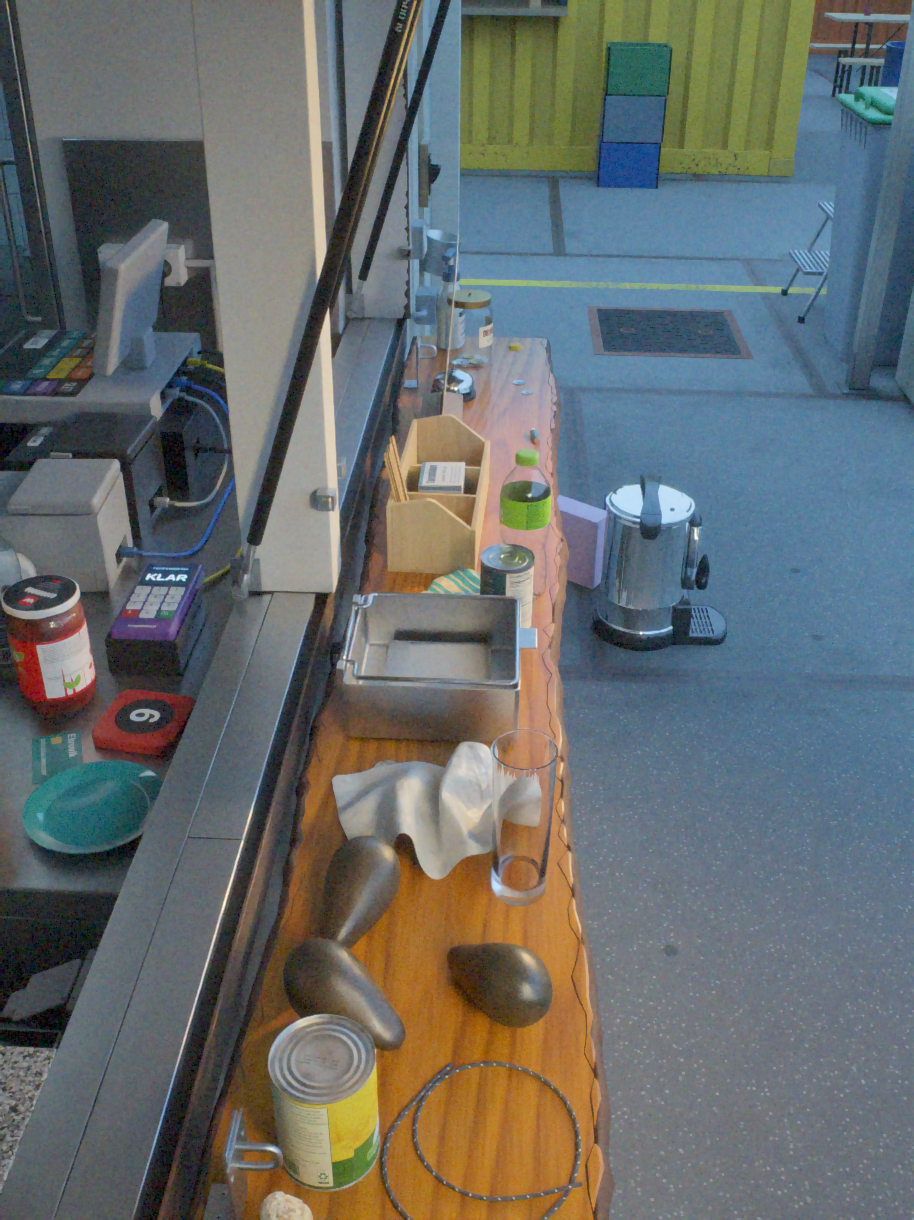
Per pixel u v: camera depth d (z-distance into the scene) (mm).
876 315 4647
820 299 5866
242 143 1270
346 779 1259
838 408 4652
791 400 4718
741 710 2956
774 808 2645
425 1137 907
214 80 1239
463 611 1451
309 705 1405
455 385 2158
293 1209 758
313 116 1275
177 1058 942
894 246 4781
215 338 2449
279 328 1374
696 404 4670
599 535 3365
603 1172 885
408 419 2105
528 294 5876
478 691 1282
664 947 2297
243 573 1499
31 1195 842
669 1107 1995
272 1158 890
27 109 2260
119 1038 957
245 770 1247
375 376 2227
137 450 1748
